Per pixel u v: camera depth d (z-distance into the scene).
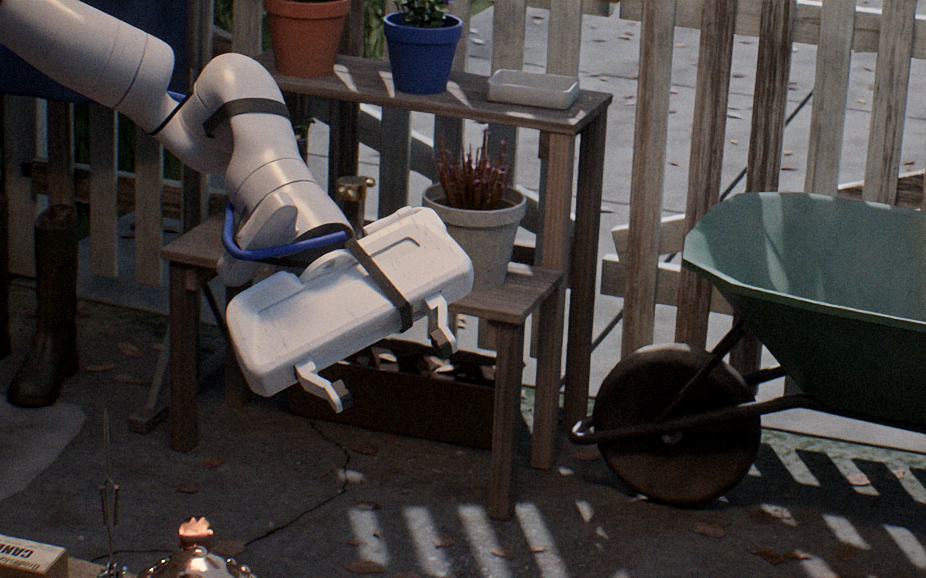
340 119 4.687
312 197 1.681
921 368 3.727
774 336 3.815
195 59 4.323
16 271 5.085
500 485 4.036
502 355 3.971
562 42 4.513
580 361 4.454
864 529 4.136
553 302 4.207
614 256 4.641
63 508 3.901
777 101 4.421
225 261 1.639
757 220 4.214
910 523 4.175
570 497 4.182
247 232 1.629
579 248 4.397
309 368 1.606
